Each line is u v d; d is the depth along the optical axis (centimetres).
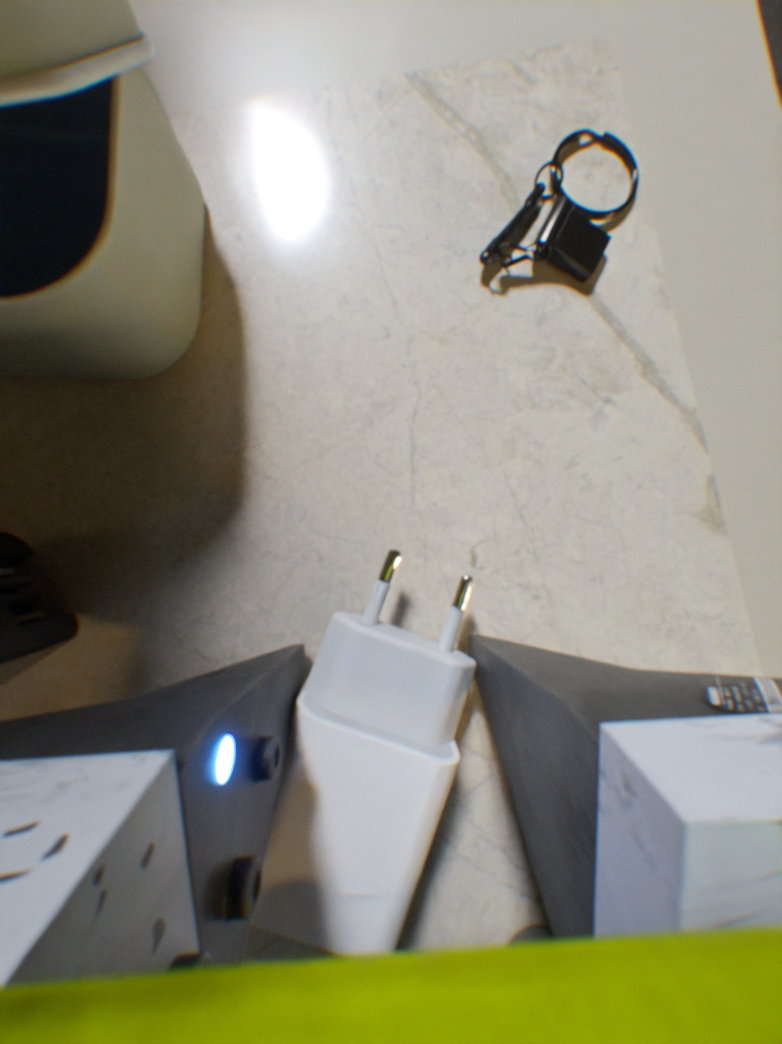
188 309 9.8
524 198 11.0
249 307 10.7
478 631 10.6
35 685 10.2
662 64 11.4
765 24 104.2
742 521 11.1
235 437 10.5
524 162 11.0
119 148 7.1
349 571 10.5
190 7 11.0
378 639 8.6
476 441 10.8
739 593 10.9
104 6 6.5
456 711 8.9
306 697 8.7
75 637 9.8
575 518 10.8
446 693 8.6
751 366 11.3
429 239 10.9
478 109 11.0
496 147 11.0
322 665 8.9
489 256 10.3
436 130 11.0
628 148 11.2
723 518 10.9
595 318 11.0
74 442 10.4
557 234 10.3
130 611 10.3
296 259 10.7
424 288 10.8
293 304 10.7
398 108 11.0
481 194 11.0
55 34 5.5
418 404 10.7
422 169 10.9
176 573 10.4
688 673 5.7
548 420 10.8
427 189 10.9
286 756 7.8
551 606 10.7
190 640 10.3
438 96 11.0
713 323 11.3
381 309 10.8
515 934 9.7
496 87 11.1
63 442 10.4
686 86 11.5
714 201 11.4
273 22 11.1
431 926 10.3
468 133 11.0
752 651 10.8
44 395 10.4
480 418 10.8
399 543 10.6
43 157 10.5
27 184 10.5
